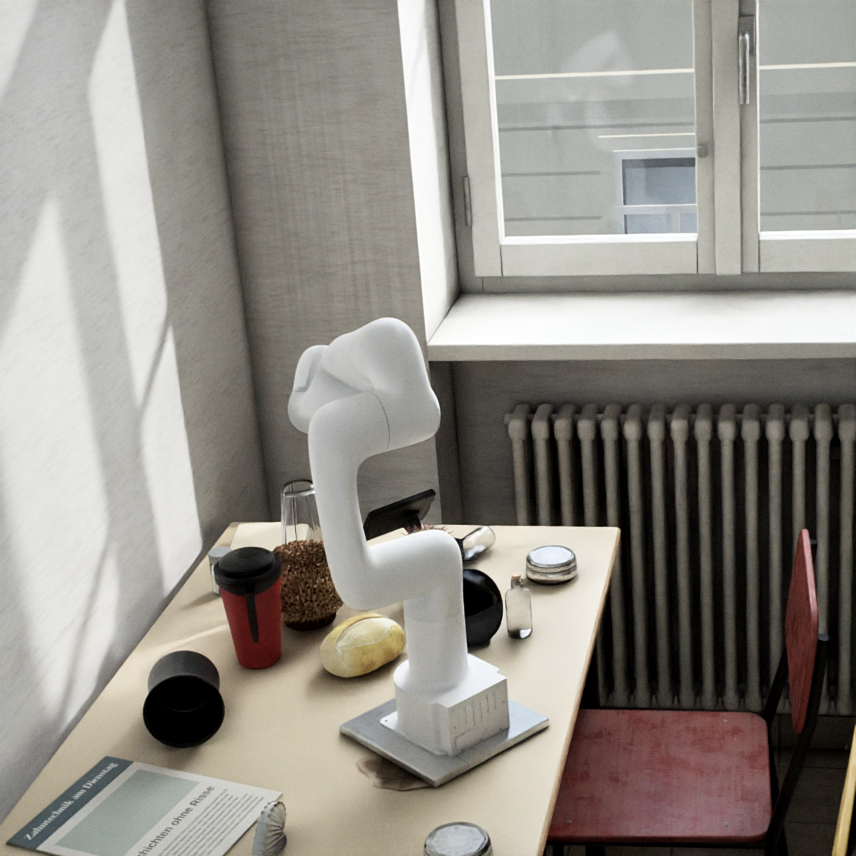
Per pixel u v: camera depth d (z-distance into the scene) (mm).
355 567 2089
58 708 2393
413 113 3020
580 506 3427
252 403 3220
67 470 2418
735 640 3326
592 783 2659
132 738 2312
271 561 2425
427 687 2206
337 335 3162
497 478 3437
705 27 3113
